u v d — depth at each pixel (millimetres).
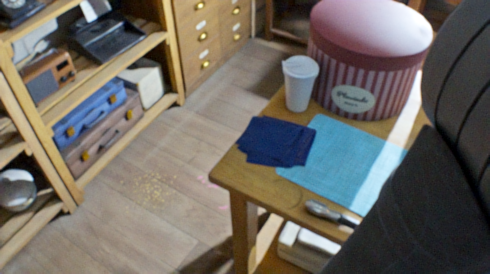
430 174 162
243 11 2509
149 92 2102
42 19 1260
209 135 2133
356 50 892
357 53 892
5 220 1646
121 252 1643
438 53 150
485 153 128
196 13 2063
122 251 1646
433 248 166
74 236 1696
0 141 1404
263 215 1769
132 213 1785
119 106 1908
